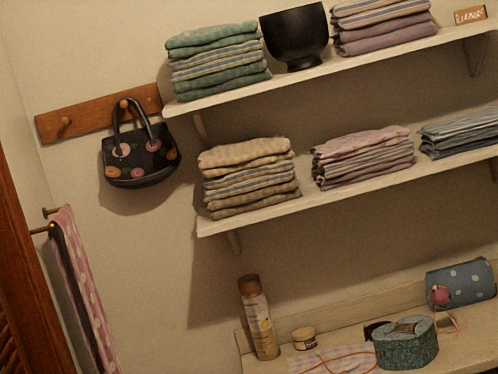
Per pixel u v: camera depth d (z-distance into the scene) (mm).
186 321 2392
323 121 2304
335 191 2083
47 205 2231
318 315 2389
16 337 1869
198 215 2238
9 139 2032
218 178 2120
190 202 2330
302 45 2021
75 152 2293
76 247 2055
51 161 2294
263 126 2300
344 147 2078
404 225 2367
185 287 2374
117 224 2334
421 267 2391
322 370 2158
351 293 2397
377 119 2309
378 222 2362
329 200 2068
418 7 2020
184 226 2342
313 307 2400
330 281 2388
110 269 2356
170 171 2214
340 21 2034
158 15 2235
